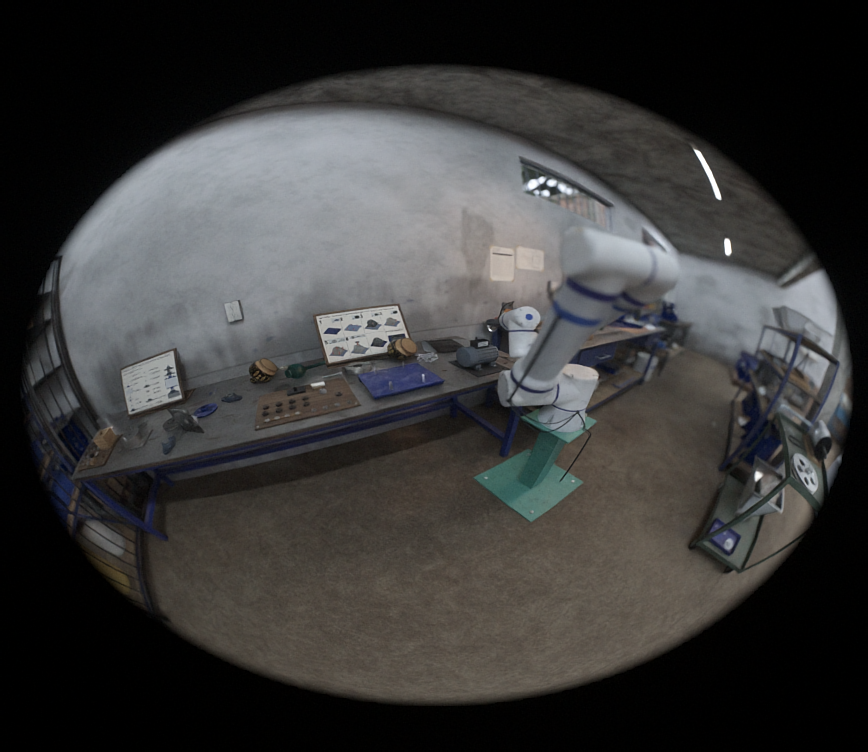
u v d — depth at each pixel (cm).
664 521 78.2
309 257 94.1
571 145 72.5
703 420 157.6
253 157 37.9
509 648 28.6
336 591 60.8
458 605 57.1
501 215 122.5
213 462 111.1
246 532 83.2
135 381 64.9
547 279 171.4
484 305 158.1
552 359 58.8
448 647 32.6
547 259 160.2
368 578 70.4
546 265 163.1
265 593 49.2
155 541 47.7
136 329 60.5
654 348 205.5
